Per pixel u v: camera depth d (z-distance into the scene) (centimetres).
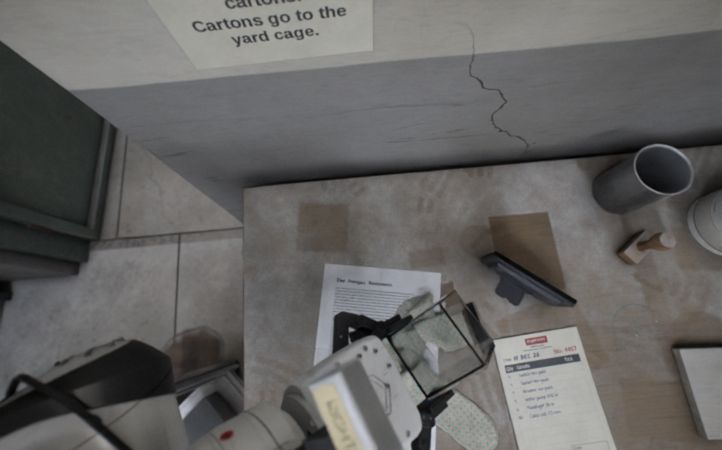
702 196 65.0
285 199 66.8
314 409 27.9
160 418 27.4
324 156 62.5
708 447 54.5
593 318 59.8
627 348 58.4
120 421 25.2
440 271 62.5
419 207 65.7
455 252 63.3
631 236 63.3
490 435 55.2
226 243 153.5
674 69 46.9
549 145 66.0
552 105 52.6
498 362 58.1
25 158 126.7
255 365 59.1
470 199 65.9
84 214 151.2
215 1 31.1
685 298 60.3
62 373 25.3
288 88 43.6
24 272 136.4
